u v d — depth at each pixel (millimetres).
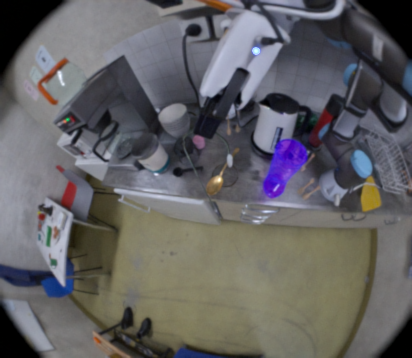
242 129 601
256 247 1212
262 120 411
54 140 1148
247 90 107
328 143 342
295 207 439
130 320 998
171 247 1341
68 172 1042
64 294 709
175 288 1173
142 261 1324
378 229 813
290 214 703
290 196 456
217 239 1303
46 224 902
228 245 1264
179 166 580
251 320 935
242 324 931
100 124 395
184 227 1399
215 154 572
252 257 1183
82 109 265
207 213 759
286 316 877
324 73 364
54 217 898
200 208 655
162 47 413
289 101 340
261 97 630
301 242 1139
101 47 334
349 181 303
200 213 801
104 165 803
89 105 285
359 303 629
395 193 316
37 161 917
